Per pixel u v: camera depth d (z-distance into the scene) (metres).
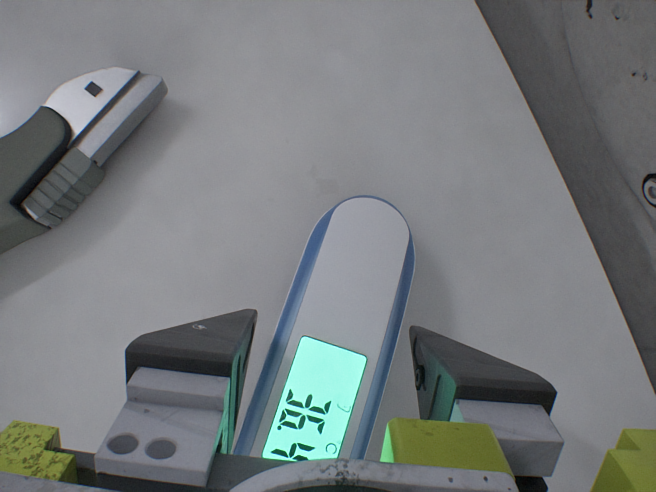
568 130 0.284
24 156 0.189
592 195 0.283
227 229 0.211
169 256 0.207
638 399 0.204
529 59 0.295
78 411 0.194
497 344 0.206
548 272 0.213
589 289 0.212
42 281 0.203
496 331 0.207
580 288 0.212
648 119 0.215
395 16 0.234
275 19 0.231
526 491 0.113
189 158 0.216
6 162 0.188
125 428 0.103
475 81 0.229
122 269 0.206
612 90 0.231
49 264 0.205
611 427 0.201
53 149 0.191
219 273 0.207
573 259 0.215
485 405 0.120
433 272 0.211
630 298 0.280
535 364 0.205
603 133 0.248
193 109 0.220
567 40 0.249
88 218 0.209
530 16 0.279
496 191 0.219
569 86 0.269
